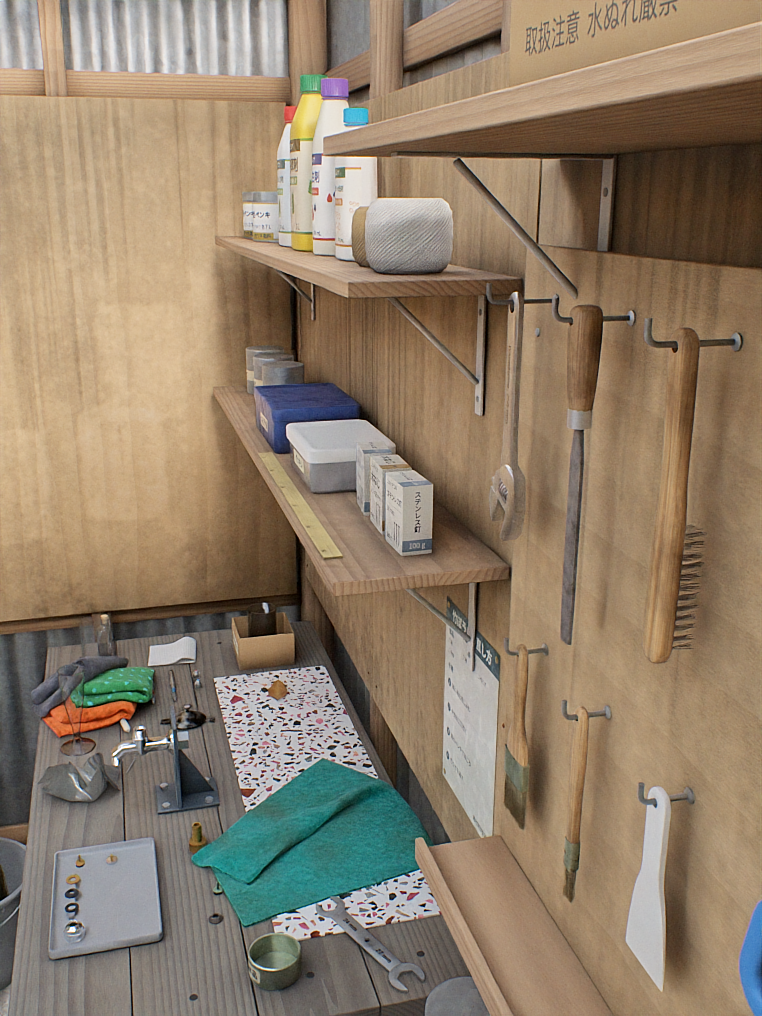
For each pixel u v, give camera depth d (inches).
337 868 64.08
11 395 91.18
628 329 33.14
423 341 58.75
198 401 95.71
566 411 38.14
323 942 58.11
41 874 63.88
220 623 106.74
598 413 35.64
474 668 54.19
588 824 39.00
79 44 87.30
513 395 38.47
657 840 31.33
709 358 28.79
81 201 88.01
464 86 49.26
